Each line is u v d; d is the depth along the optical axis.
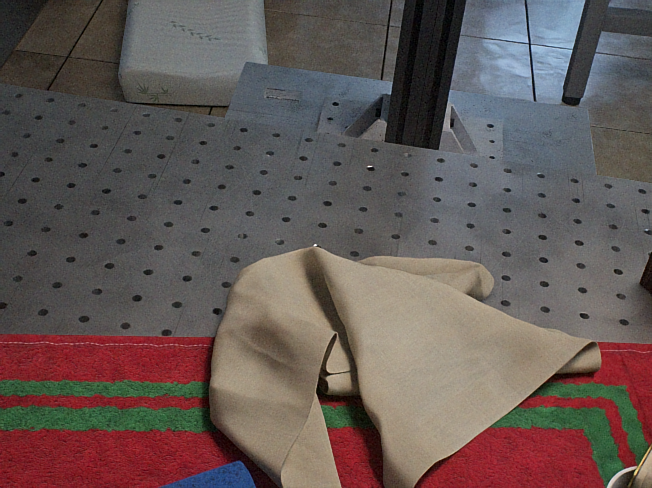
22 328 0.633
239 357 0.596
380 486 0.560
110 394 0.593
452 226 0.748
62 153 0.775
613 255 0.739
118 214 0.725
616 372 0.643
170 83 2.142
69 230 0.708
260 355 0.591
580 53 2.249
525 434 0.597
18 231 0.702
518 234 0.748
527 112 1.362
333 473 0.562
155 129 0.810
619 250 0.746
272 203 0.750
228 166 0.784
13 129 0.793
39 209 0.722
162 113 0.828
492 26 2.589
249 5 2.344
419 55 1.108
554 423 0.606
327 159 0.799
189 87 2.151
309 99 1.340
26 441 0.563
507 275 0.711
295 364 0.574
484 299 0.690
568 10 2.696
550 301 0.695
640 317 0.690
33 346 0.617
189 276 0.683
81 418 0.578
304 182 0.774
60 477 0.546
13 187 0.739
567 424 0.606
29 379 0.597
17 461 0.552
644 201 0.793
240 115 1.297
